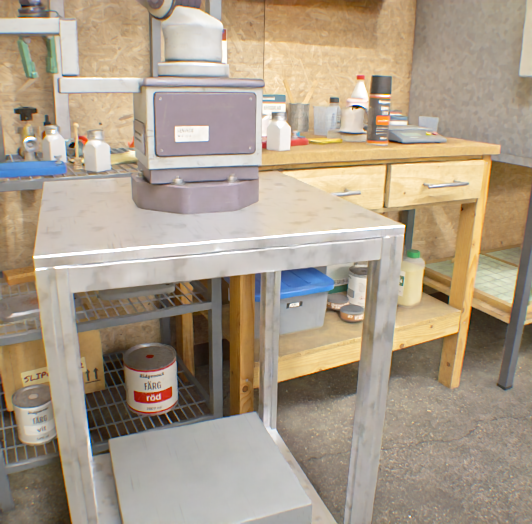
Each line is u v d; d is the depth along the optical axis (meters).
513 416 1.808
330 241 0.805
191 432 1.303
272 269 0.783
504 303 1.989
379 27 2.074
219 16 1.249
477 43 1.885
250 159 0.916
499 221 2.742
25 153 1.394
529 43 1.595
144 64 1.694
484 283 2.201
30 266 1.599
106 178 1.231
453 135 2.049
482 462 1.577
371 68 2.109
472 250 1.818
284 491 1.115
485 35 1.848
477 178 1.713
